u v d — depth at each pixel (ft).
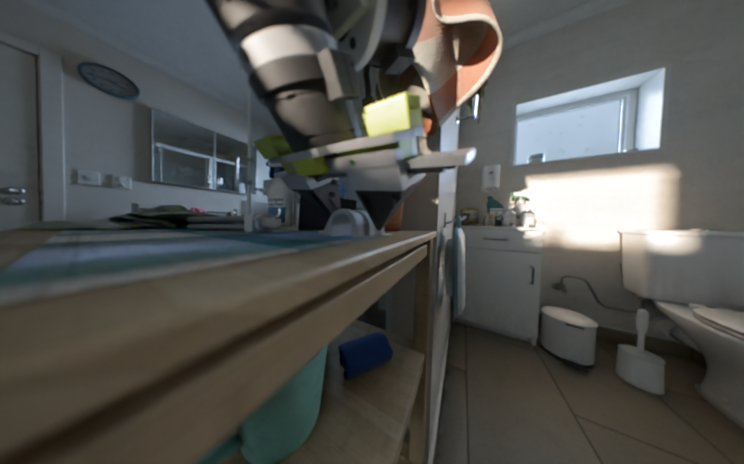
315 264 0.221
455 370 2.264
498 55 1.057
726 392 1.814
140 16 3.178
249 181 2.999
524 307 2.750
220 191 5.307
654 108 2.696
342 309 0.308
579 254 3.059
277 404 0.542
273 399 0.536
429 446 1.259
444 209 1.580
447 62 1.172
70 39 3.231
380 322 2.624
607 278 2.900
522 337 2.865
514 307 2.813
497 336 2.958
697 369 2.341
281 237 0.532
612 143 3.175
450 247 1.399
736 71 2.319
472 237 3.102
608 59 2.873
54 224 0.681
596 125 3.270
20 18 2.866
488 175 3.509
